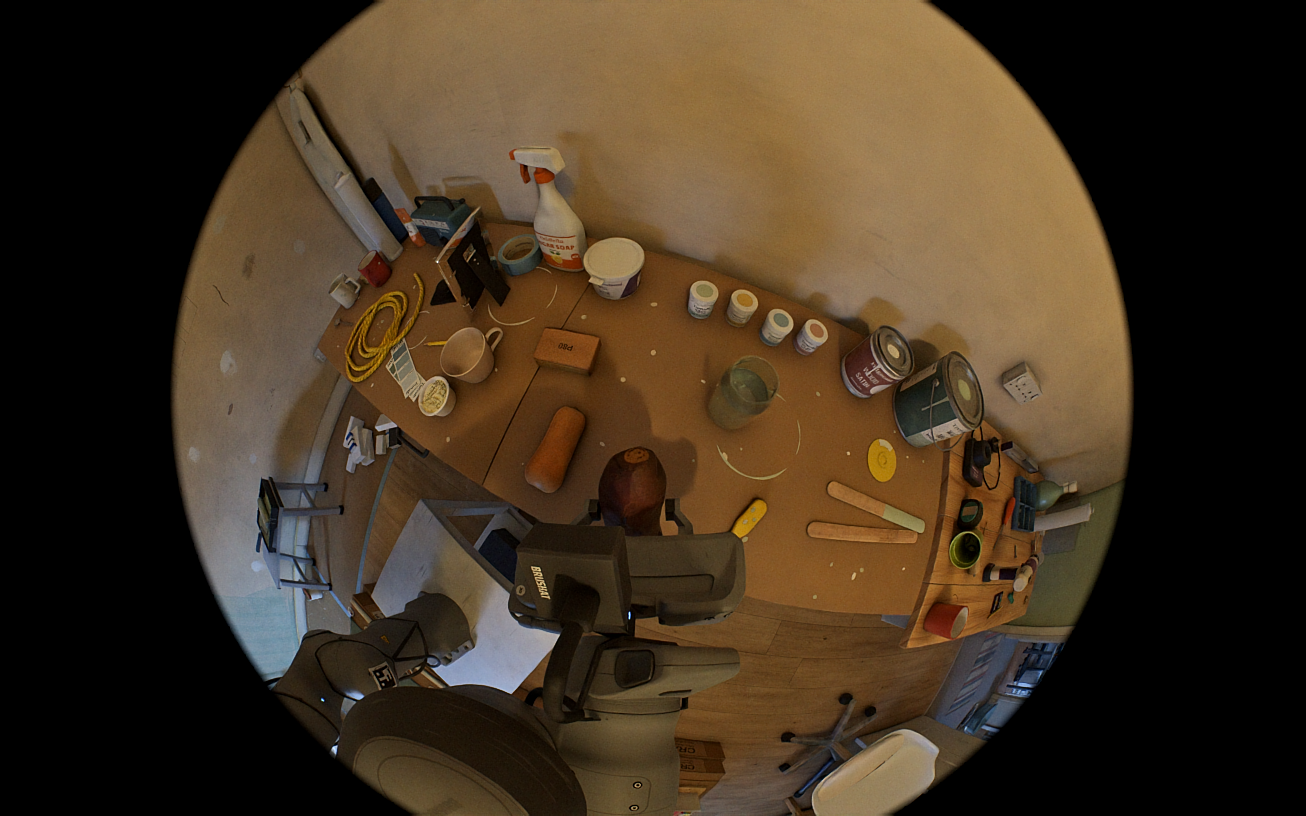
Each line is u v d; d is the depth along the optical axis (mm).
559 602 98
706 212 462
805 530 396
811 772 458
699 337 507
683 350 497
